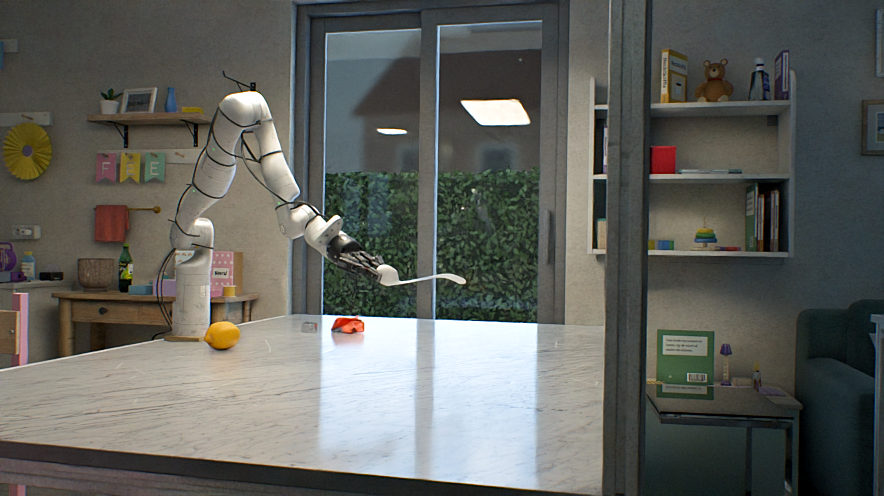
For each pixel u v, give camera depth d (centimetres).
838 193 312.0
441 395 141.9
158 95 380.6
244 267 370.2
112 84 386.4
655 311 327.8
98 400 132.7
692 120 324.6
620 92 85.5
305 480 94.6
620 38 85.5
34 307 364.8
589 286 334.0
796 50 315.6
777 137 317.2
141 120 367.6
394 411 127.7
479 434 113.0
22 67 398.2
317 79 374.8
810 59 314.4
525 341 225.0
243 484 97.8
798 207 315.3
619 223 85.6
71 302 357.6
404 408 130.1
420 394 142.6
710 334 308.1
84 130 389.9
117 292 363.9
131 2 384.1
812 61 314.2
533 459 100.1
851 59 311.0
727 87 308.7
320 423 118.3
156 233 380.8
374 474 92.5
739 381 307.4
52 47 394.2
